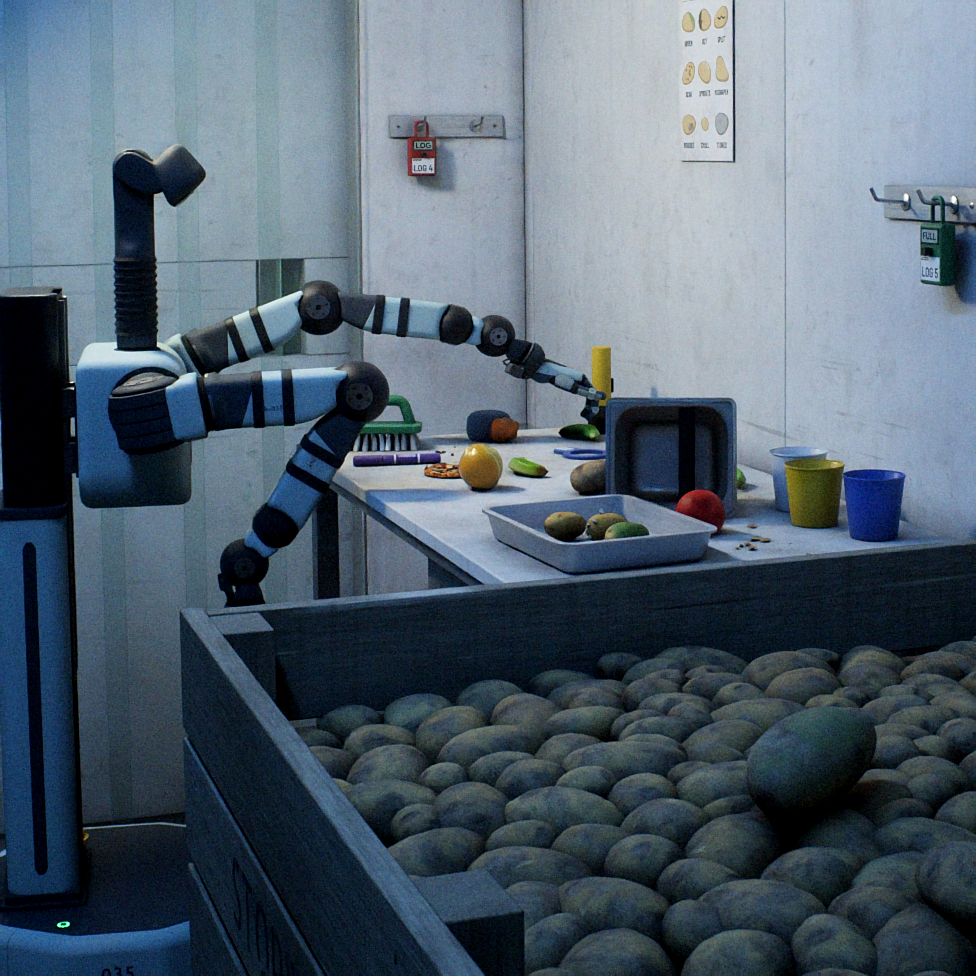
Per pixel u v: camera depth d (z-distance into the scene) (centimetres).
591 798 144.2
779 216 291.0
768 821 137.0
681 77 322.4
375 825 149.8
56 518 282.8
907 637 204.9
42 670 283.0
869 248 265.4
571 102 373.4
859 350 269.0
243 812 150.7
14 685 282.3
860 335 268.6
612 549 224.6
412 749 163.8
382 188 389.6
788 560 199.4
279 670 180.3
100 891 291.3
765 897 121.2
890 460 261.7
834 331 275.7
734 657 190.8
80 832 296.8
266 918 143.4
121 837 314.7
